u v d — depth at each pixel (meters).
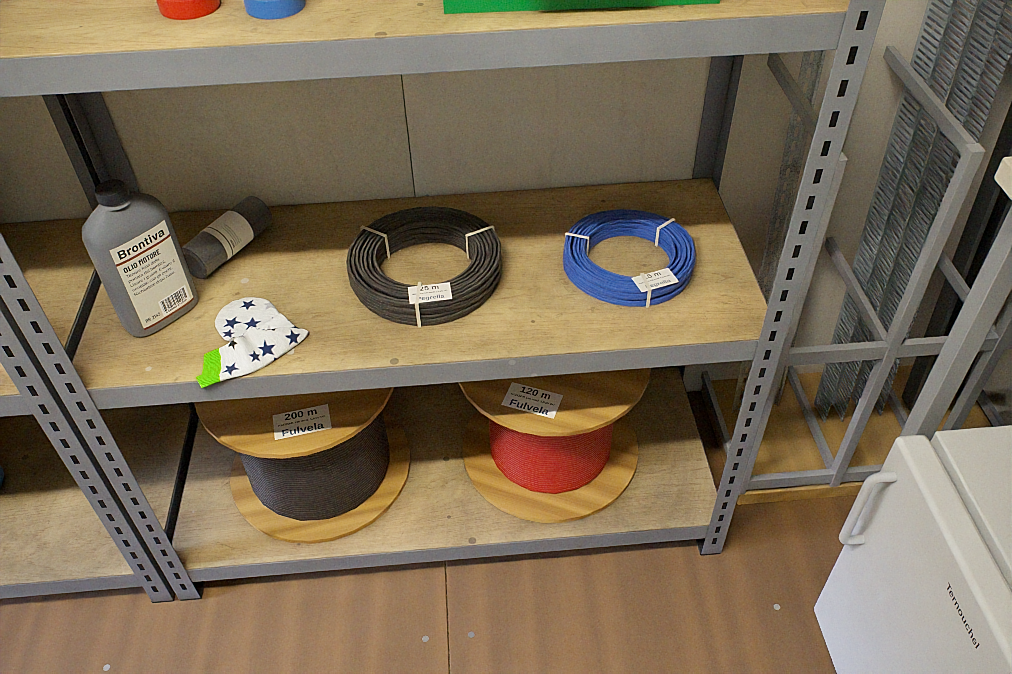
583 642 1.508
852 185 1.544
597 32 0.872
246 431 1.389
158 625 1.542
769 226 1.522
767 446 1.757
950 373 1.159
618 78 1.354
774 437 1.773
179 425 1.736
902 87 1.410
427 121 1.378
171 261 1.204
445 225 1.348
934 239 1.250
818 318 1.780
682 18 0.873
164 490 1.625
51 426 1.211
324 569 1.545
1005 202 1.497
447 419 1.736
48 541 1.551
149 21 0.886
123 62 0.851
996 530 1.068
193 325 1.254
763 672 1.466
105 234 1.111
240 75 0.871
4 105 1.297
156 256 1.180
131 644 1.518
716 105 1.397
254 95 1.321
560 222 1.411
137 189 1.413
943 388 1.181
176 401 1.202
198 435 1.717
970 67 1.376
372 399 1.432
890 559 1.218
